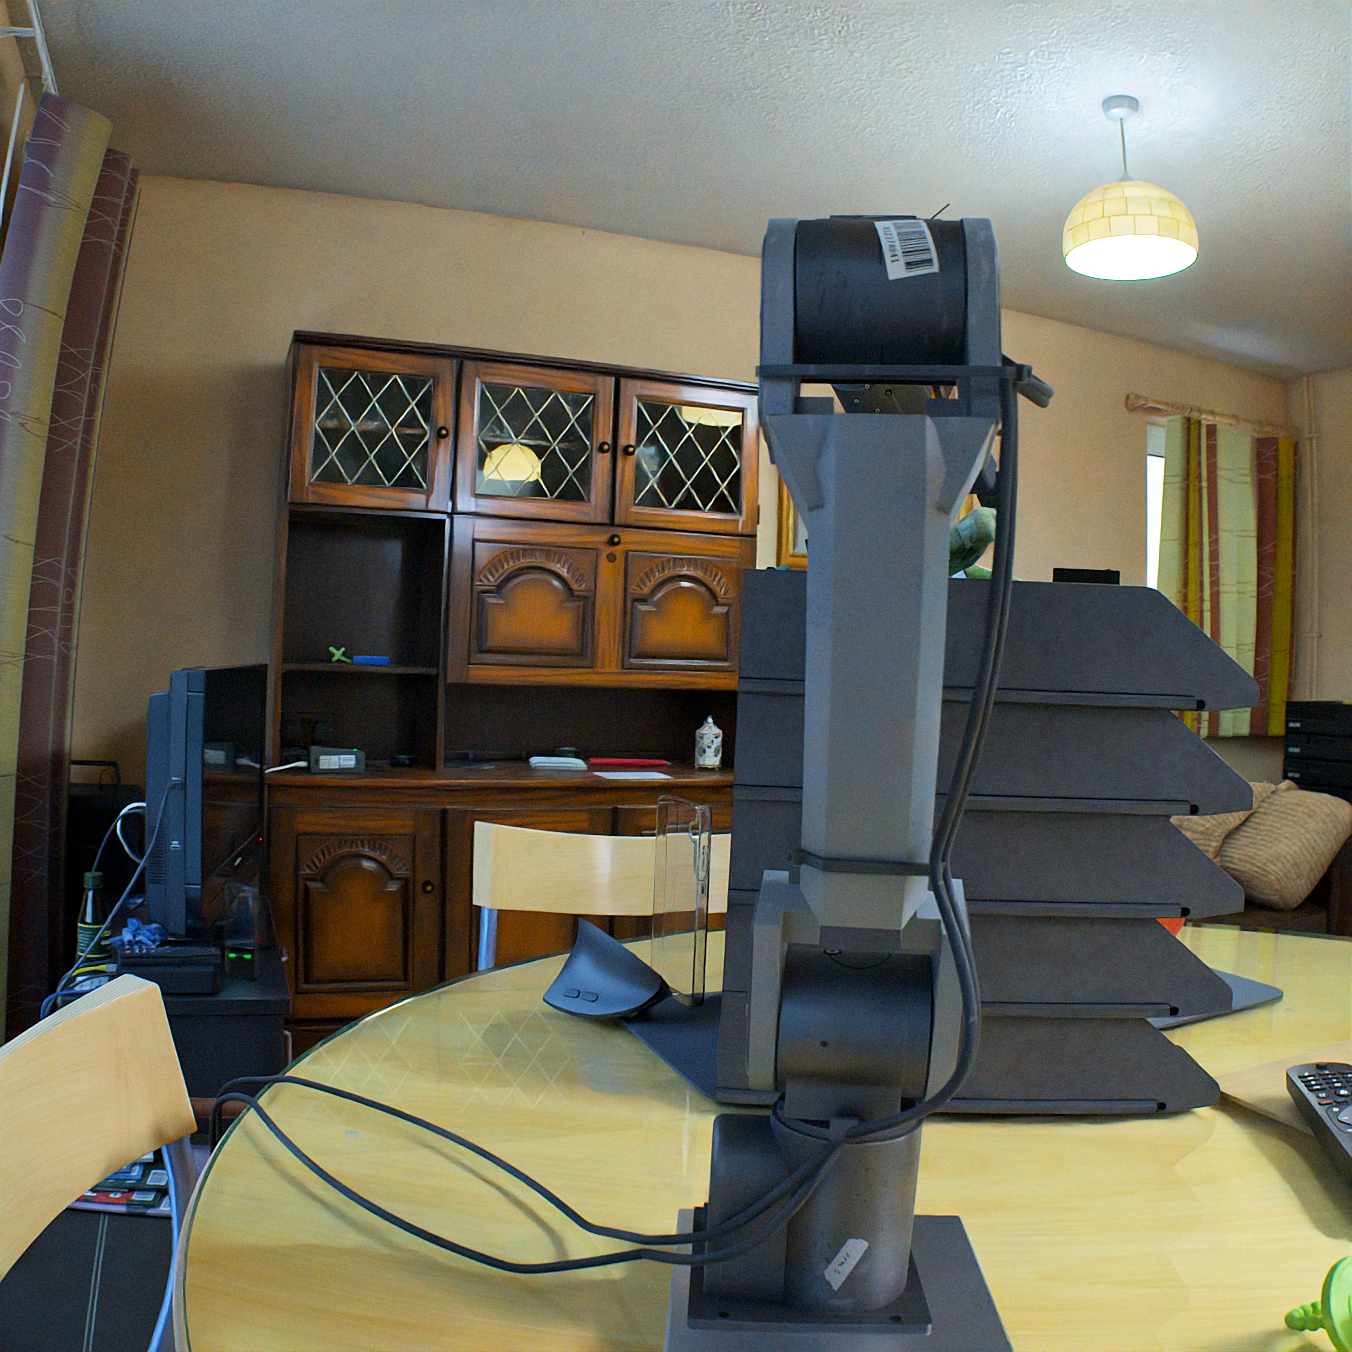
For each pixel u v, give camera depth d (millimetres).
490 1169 598
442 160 2871
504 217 3277
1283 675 4294
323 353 2741
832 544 375
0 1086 601
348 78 2402
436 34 2211
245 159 2838
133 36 2154
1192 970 656
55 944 2339
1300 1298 429
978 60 2208
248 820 2341
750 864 692
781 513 3548
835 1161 417
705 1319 410
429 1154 612
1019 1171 597
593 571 2972
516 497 2914
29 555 2093
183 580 2942
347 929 2599
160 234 2924
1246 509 4251
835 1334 405
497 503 2893
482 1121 665
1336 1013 845
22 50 2164
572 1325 443
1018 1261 494
